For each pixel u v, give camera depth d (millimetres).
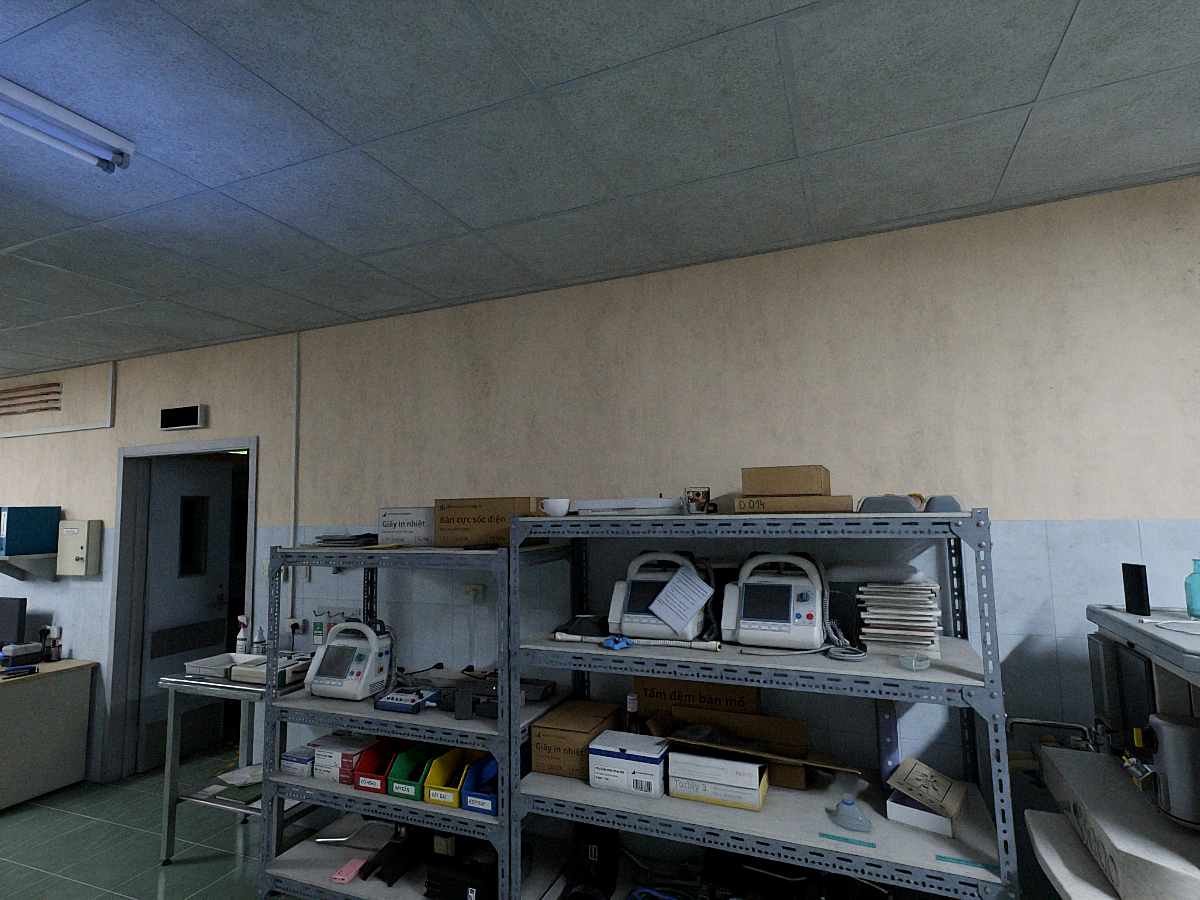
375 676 2686
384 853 2517
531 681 2734
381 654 2721
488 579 3056
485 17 1362
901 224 2410
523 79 1551
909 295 2419
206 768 4201
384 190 2076
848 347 2490
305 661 3034
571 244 2520
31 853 3232
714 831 1924
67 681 3990
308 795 2547
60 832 3430
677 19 1377
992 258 2321
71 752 3997
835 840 1826
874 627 2021
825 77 1573
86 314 3303
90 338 3755
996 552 2251
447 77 1544
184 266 2691
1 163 1909
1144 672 1602
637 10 1350
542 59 1489
